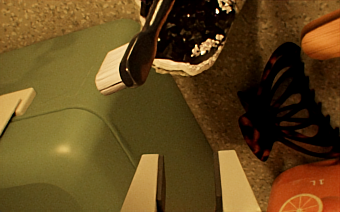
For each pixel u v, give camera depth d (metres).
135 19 0.579
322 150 0.621
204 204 0.599
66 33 0.603
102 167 0.465
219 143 0.643
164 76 0.586
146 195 0.264
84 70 0.523
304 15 0.542
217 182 0.272
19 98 0.512
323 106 0.591
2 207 0.490
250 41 0.568
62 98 0.501
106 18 0.585
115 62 0.261
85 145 0.457
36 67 0.567
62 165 0.454
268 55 0.572
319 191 0.596
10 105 0.509
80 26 0.596
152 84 0.563
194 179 0.593
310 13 0.540
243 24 0.559
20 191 0.475
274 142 0.628
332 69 0.567
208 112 0.623
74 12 0.588
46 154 0.456
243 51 0.575
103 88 0.259
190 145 0.601
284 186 0.621
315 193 0.596
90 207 0.471
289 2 0.538
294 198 0.602
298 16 0.544
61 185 0.462
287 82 0.584
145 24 0.274
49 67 0.555
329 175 0.606
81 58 0.543
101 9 0.580
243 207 0.253
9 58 0.608
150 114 0.548
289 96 0.593
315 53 0.512
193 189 0.587
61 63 0.552
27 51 0.603
